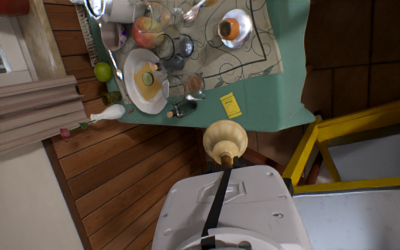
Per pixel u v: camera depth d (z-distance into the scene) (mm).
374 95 957
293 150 1256
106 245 1027
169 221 141
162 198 1319
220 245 108
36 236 801
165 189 1338
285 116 485
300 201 500
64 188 868
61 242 871
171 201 167
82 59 911
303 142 805
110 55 766
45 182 820
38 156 799
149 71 661
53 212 845
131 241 1142
